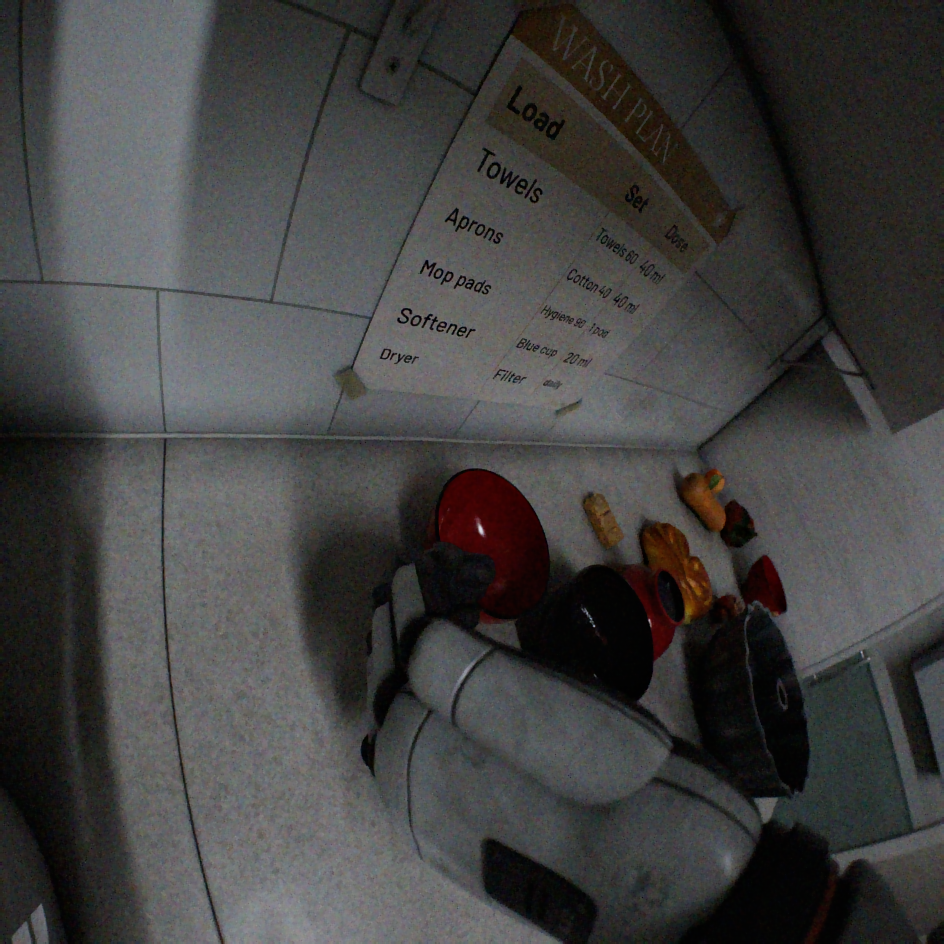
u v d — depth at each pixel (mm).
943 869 912
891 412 457
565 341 383
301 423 339
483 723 110
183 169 149
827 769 962
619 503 597
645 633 372
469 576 210
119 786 156
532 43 162
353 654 288
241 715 223
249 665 242
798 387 729
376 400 356
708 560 694
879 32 67
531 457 526
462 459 454
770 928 53
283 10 117
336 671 274
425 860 132
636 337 428
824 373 678
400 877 220
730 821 75
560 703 106
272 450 329
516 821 99
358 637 297
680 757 91
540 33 159
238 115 144
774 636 542
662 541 554
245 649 245
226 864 171
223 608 249
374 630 183
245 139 154
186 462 278
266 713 233
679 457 837
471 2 140
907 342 237
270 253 209
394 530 362
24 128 89
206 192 164
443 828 115
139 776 167
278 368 280
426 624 137
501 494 378
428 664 122
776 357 655
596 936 82
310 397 319
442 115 184
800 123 187
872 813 787
